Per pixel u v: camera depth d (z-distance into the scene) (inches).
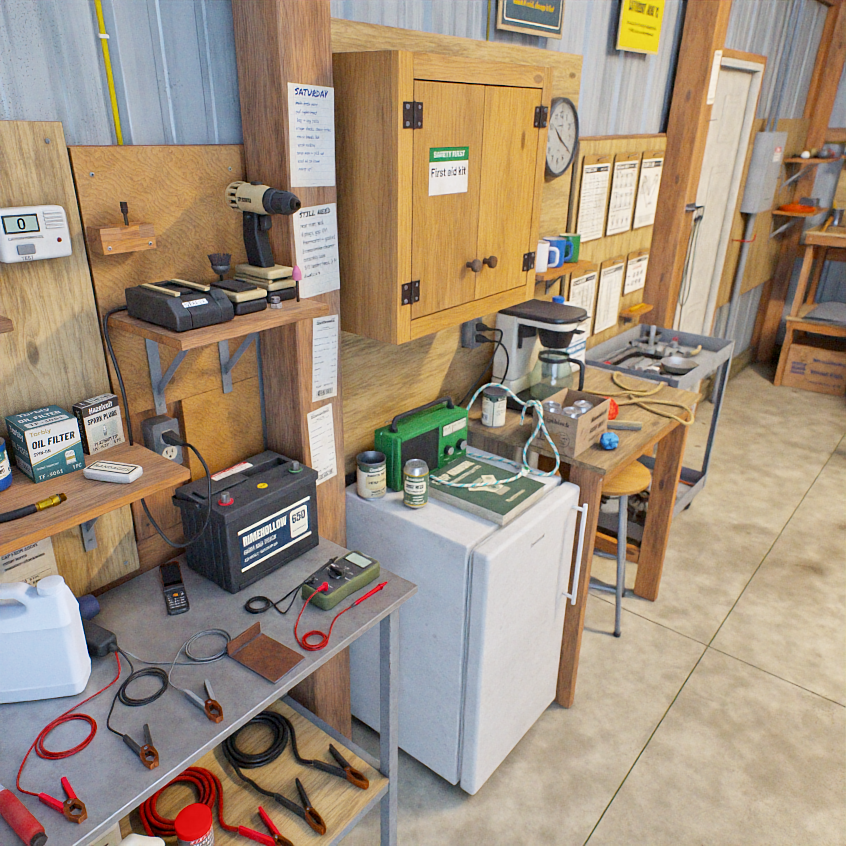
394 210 59.95
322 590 58.00
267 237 57.17
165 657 52.85
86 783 43.15
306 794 66.26
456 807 79.50
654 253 133.61
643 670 99.54
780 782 83.71
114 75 51.92
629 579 118.93
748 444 169.46
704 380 193.50
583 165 103.88
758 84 151.44
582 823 78.13
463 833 76.73
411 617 76.08
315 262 61.50
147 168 52.74
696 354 129.64
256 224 56.07
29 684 48.12
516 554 70.87
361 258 63.98
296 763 70.32
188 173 55.39
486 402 86.89
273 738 73.03
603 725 90.47
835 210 200.41
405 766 84.23
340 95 59.87
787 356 204.72
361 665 84.78
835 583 119.41
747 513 139.76
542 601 79.75
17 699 48.48
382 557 76.10
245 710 48.31
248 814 65.31
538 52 88.18
